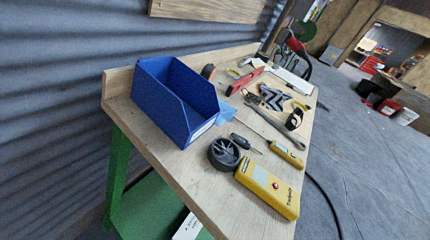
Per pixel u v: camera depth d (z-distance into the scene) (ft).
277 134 2.017
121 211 2.787
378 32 31.675
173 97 1.300
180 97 1.925
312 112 2.848
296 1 4.405
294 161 1.672
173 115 1.350
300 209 4.524
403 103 13.821
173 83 1.937
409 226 5.338
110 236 2.897
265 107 2.435
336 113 10.794
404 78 21.227
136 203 2.944
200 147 1.482
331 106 11.493
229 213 1.129
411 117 12.969
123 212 2.785
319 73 18.251
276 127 2.098
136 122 1.464
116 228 2.602
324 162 6.449
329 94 13.489
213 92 1.644
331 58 23.631
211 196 1.178
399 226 5.202
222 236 1.035
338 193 5.435
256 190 1.275
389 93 14.881
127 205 2.878
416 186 7.260
